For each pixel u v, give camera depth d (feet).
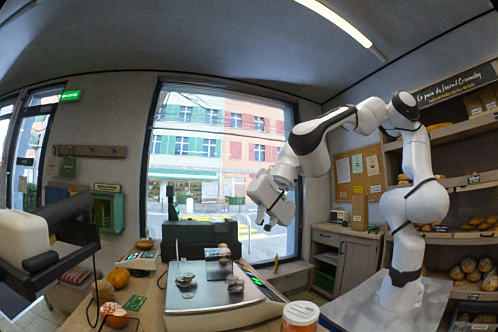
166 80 4.922
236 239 2.637
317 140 1.296
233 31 3.449
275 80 5.681
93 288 0.789
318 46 3.769
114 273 1.190
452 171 2.011
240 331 0.909
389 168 3.393
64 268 0.226
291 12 2.740
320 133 1.297
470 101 1.061
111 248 3.499
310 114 6.824
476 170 1.271
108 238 3.521
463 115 1.525
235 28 3.347
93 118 3.729
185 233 2.367
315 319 0.670
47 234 0.215
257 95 6.202
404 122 1.259
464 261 1.046
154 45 3.520
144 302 1.085
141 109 4.402
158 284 1.502
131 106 4.282
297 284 5.460
